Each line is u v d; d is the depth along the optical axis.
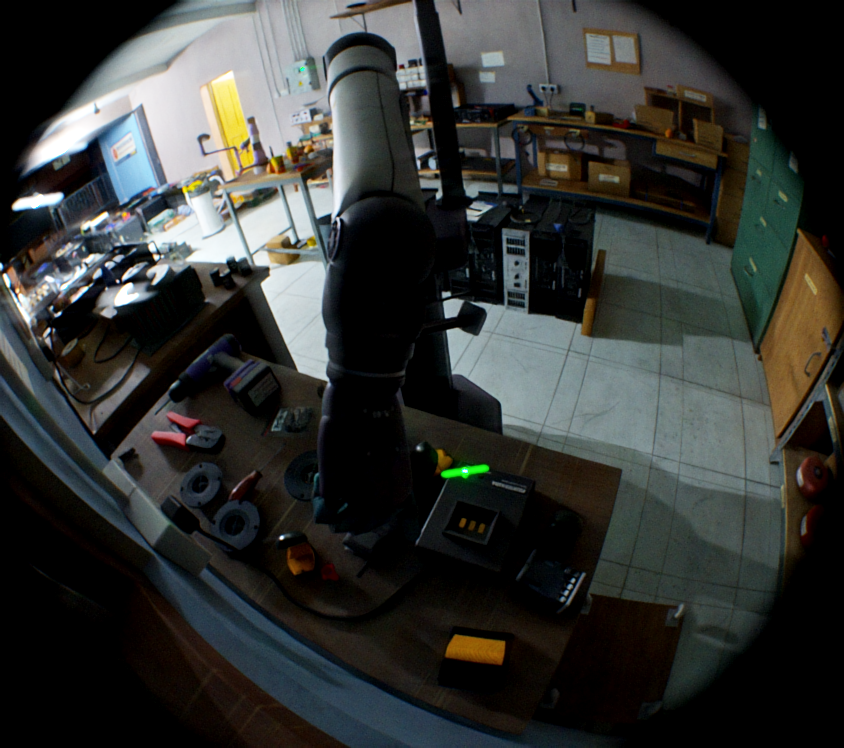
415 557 0.497
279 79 4.011
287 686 0.204
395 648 0.404
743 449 1.266
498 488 0.501
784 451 1.066
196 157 5.755
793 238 1.105
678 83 2.157
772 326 1.394
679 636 0.830
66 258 5.086
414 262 0.250
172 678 0.169
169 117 5.253
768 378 1.378
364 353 0.261
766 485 1.108
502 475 0.531
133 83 3.963
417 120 3.254
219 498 0.603
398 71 3.199
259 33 3.492
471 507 0.478
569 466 0.557
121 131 6.100
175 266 1.026
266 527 0.555
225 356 0.816
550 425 1.592
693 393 1.548
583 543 0.466
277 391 0.764
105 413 0.788
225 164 5.693
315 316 2.442
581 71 2.608
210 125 5.078
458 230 0.760
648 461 1.367
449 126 0.726
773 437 1.248
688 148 2.089
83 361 1.017
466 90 3.309
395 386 0.281
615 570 1.096
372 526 0.307
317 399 0.742
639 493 1.281
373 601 0.456
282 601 0.464
